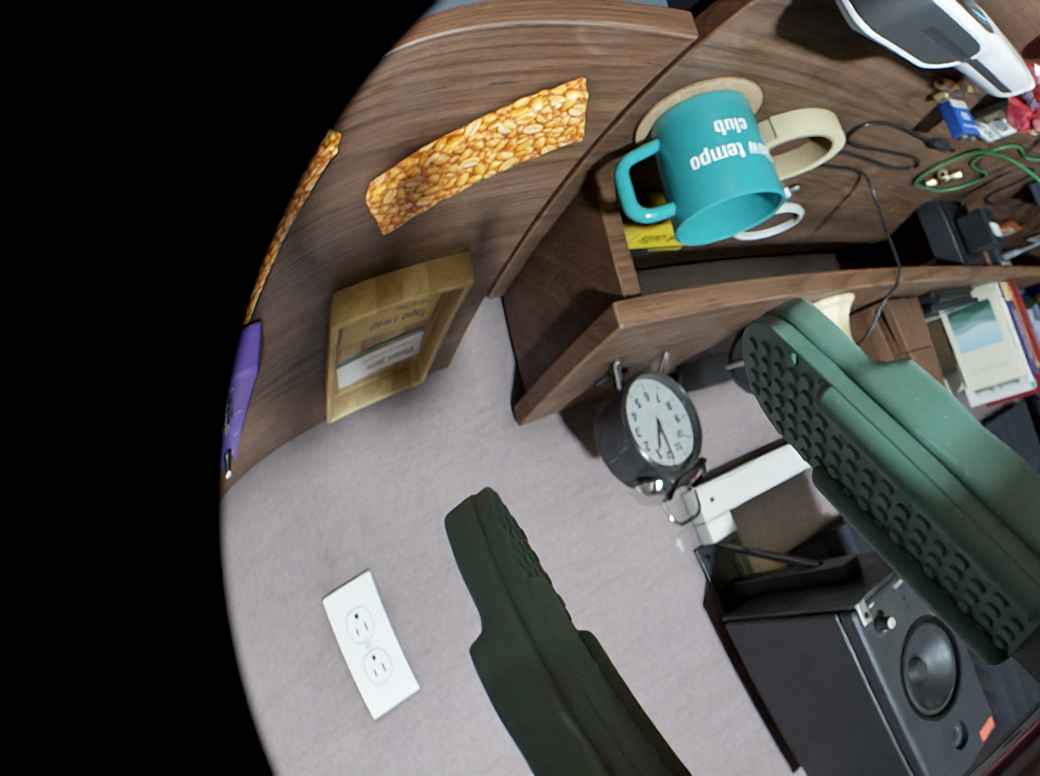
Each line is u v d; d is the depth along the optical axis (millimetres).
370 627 313
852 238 930
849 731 588
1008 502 86
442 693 371
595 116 207
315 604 261
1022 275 1061
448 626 394
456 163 152
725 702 655
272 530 218
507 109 150
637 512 610
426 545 389
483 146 156
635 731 64
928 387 95
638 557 601
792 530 808
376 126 86
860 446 91
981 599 95
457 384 434
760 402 120
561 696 62
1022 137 643
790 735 643
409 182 135
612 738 61
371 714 290
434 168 142
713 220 391
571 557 530
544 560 502
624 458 451
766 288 486
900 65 374
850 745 597
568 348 396
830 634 544
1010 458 91
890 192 740
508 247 288
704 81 296
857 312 767
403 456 375
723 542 686
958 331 1065
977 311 1034
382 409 354
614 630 556
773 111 389
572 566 529
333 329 167
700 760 604
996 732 1084
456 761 361
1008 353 1038
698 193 321
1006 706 1129
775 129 400
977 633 100
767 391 113
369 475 338
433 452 406
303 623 242
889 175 665
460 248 244
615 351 411
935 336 1251
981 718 664
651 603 603
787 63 318
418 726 336
